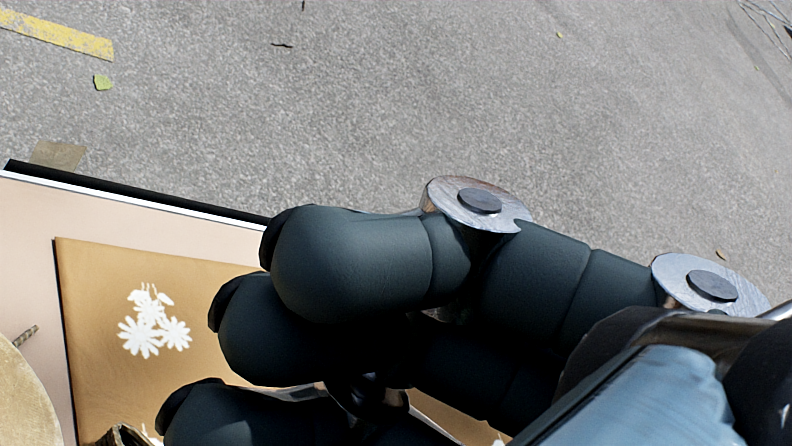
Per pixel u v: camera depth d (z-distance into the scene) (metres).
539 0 2.963
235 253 0.511
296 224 0.125
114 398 0.415
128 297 0.450
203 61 1.780
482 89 2.390
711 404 0.074
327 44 2.075
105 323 0.434
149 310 0.453
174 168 1.571
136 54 1.678
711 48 3.760
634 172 2.651
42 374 0.402
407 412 0.151
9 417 0.348
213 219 0.515
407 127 2.076
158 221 0.491
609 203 2.449
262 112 1.799
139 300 0.453
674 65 3.376
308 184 1.758
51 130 1.459
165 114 1.634
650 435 0.072
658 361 0.079
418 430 0.149
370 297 0.124
